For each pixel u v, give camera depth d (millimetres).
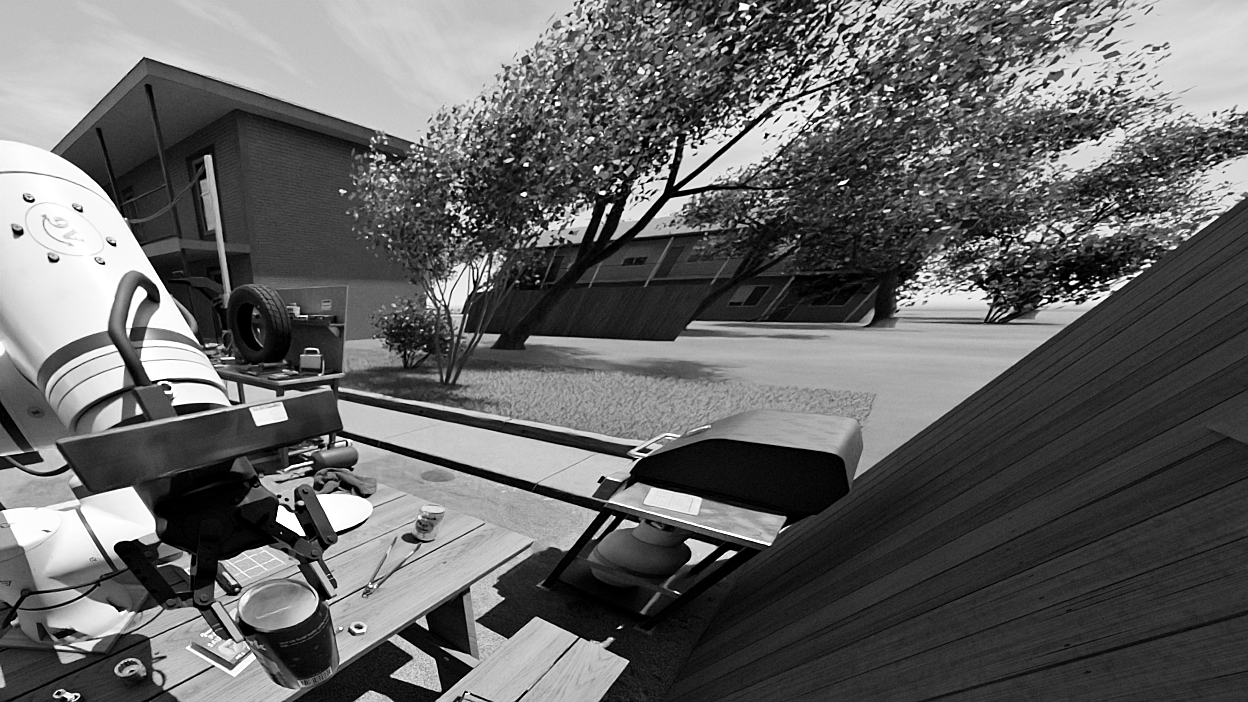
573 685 936
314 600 248
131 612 759
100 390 182
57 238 172
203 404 202
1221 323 653
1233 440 466
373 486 1300
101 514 617
